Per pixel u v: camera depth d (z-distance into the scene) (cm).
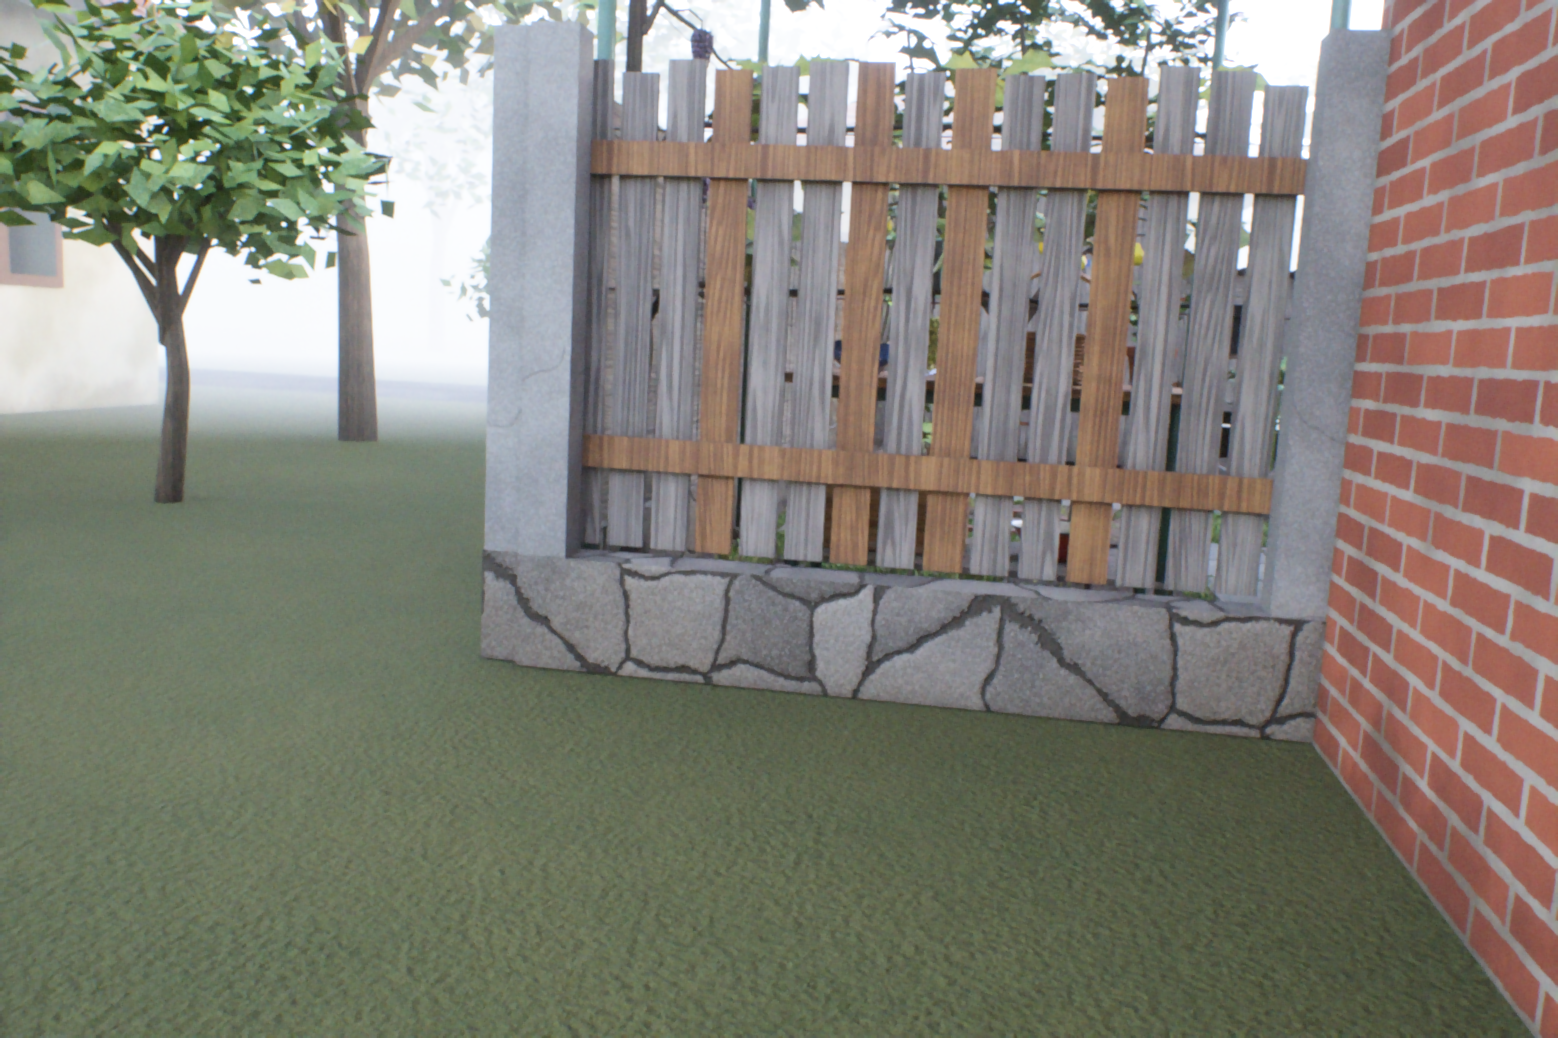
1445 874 203.1
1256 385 296.1
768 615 309.4
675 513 324.7
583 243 313.6
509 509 321.9
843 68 303.3
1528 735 176.1
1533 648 176.6
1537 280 184.6
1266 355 294.9
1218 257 294.0
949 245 304.3
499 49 307.3
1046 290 301.7
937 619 302.3
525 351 312.2
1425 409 229.8
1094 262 299.0
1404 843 223.5
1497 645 189.2
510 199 311.5
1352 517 272.0
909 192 304.3
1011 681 301.1
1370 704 249.3
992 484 307.2
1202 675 293.1
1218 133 290.6
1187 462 301.1
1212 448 299.7
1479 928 187.9
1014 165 296.9
